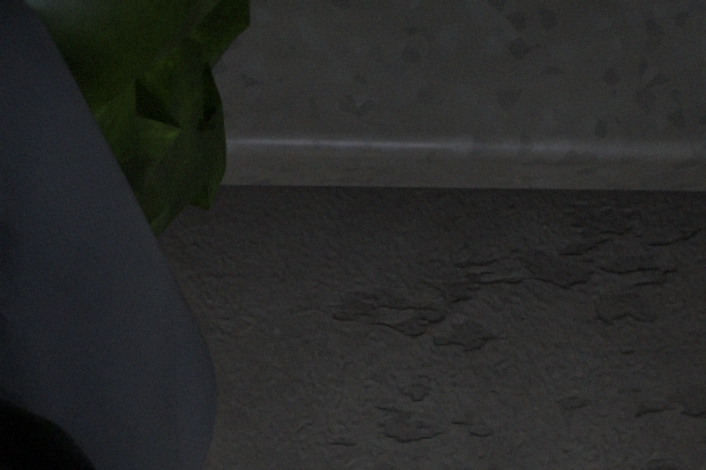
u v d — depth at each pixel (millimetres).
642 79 279
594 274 321
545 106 274
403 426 308
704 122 280
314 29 267
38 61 52
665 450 319
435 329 313
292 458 303
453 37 272
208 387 61
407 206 315
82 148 53
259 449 302
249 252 307
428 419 310
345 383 307
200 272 304
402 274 313
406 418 309
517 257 318
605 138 276
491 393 313
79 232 52
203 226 306
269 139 263
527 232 320
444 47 272
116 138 131
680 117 279
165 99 139
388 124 268
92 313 50
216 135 160
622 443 318
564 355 318
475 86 272
